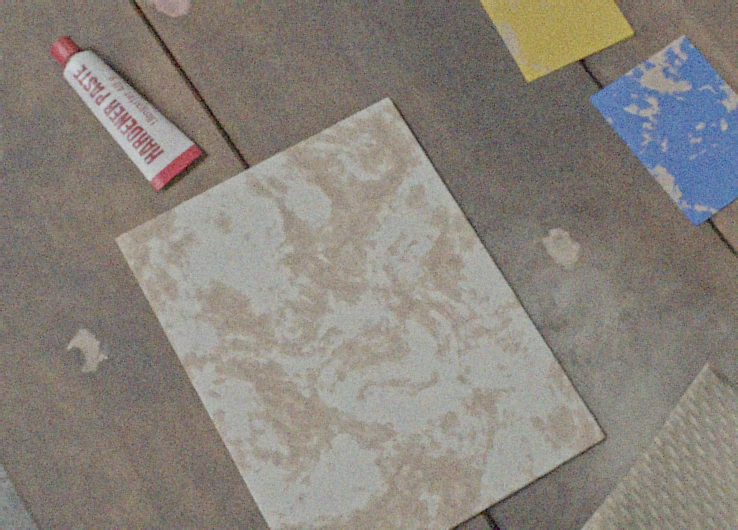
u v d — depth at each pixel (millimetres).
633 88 793
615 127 784
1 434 719
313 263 750
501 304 742
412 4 815
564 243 760
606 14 809
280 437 715
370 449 713
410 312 740
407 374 727
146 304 746
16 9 813
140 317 743
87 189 771
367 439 715
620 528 700
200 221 759
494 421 718
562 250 758
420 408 721
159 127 771
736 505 704
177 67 801
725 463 712
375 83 796
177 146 771
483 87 795
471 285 746
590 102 791
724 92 790
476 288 745
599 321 743
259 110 789
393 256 752
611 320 743
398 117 783
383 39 806
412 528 698
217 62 800
